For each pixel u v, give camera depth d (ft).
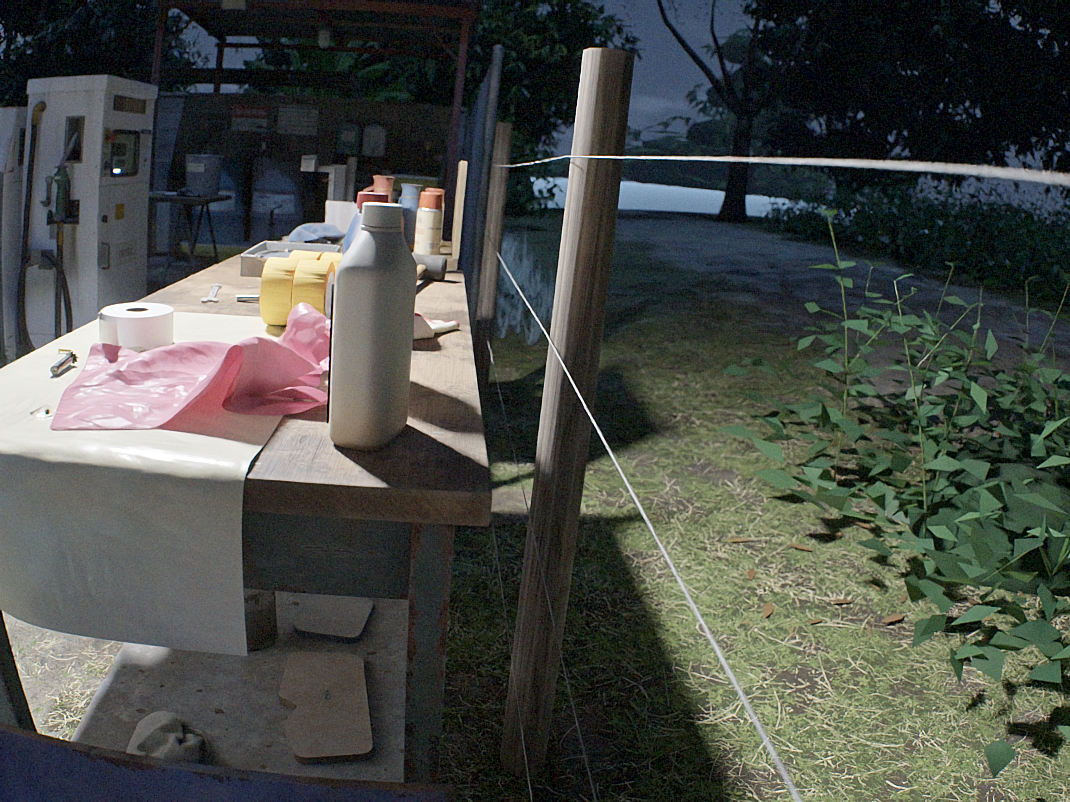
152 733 3.067
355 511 2.136
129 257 11.836
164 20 19.521
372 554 2.430
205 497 2.028
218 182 17.470
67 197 10.042
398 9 20.395
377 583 2.462
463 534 7.781
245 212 24.507
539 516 4.086
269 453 2.253
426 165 27.784
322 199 27.660
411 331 2.495
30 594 1.997
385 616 4.600
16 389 2.469
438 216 6.254
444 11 20.571
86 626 2.042
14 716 2.321
